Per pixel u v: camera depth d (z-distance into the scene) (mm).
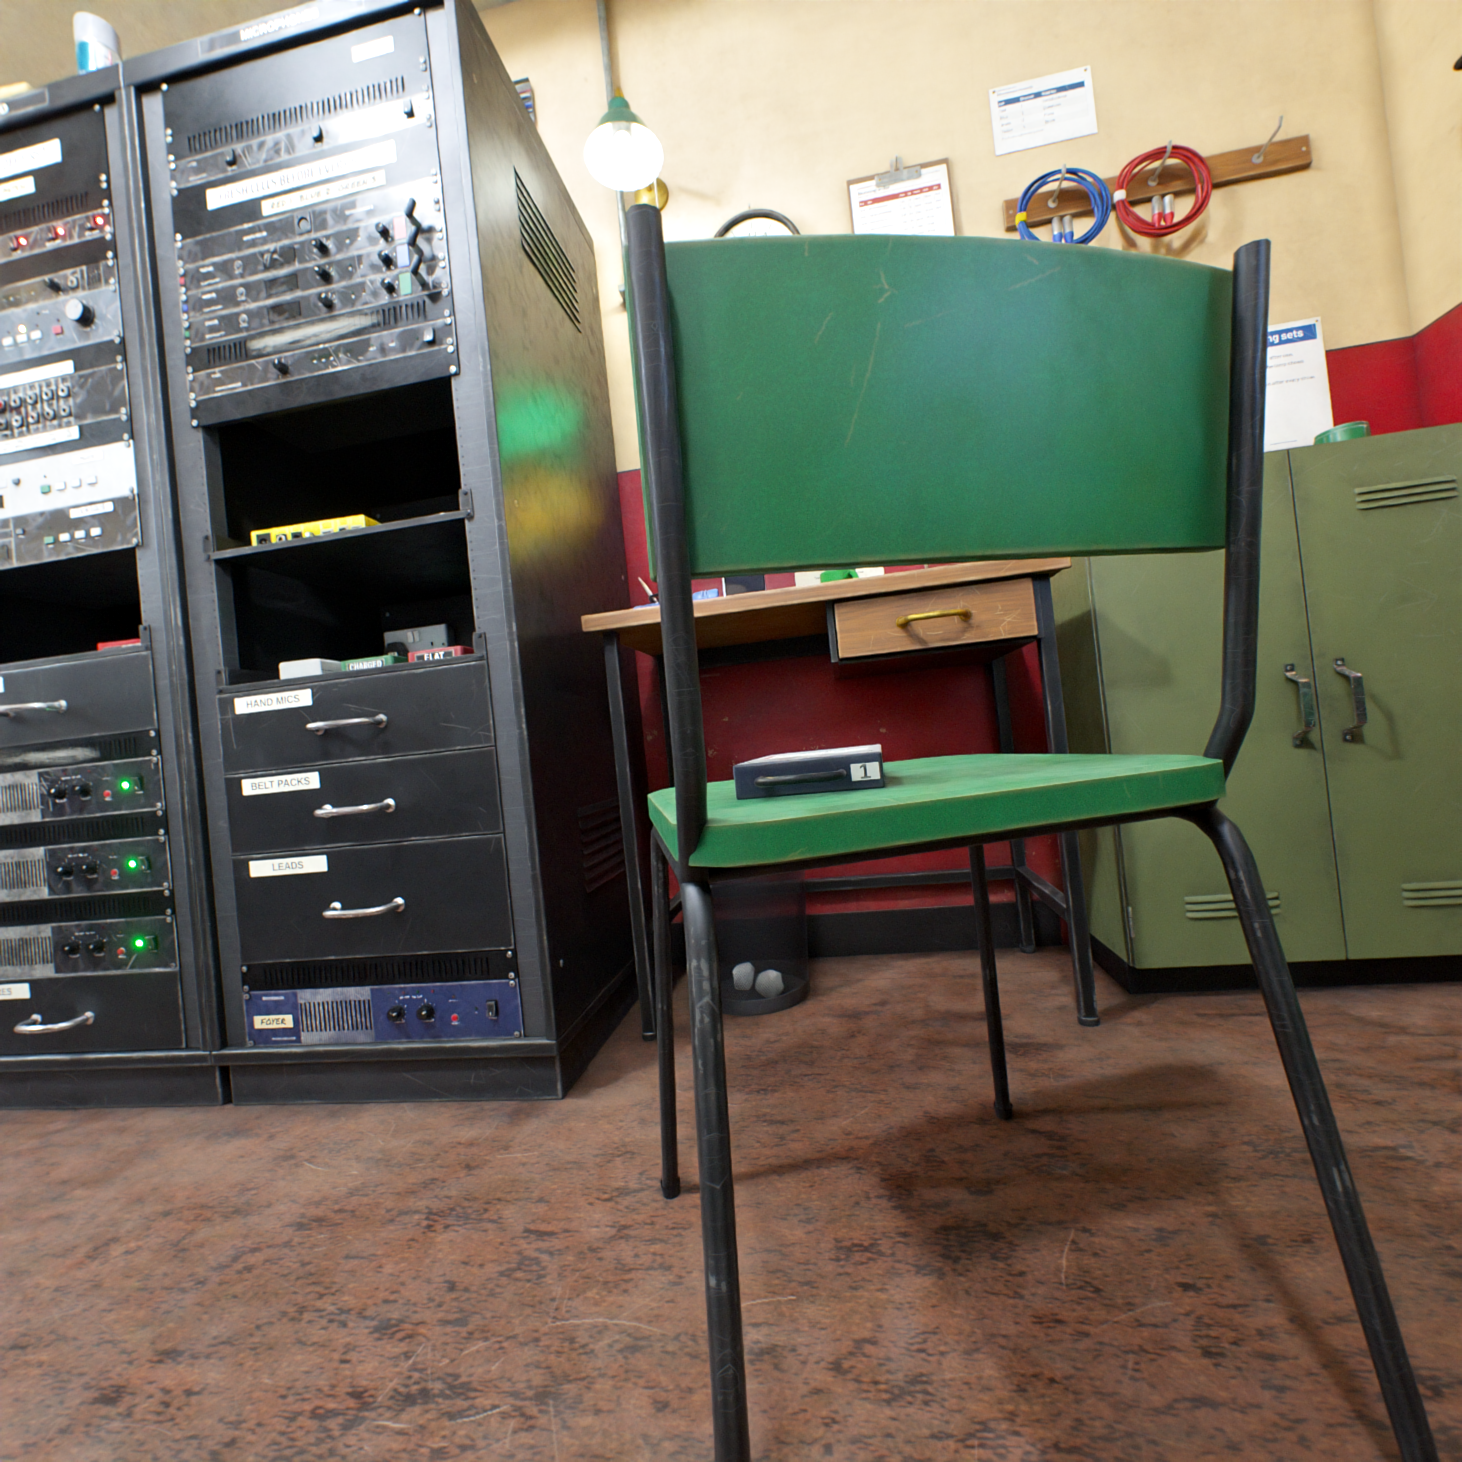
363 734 1039
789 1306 596
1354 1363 496
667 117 1568
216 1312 657
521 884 1002
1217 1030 1004
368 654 1505
